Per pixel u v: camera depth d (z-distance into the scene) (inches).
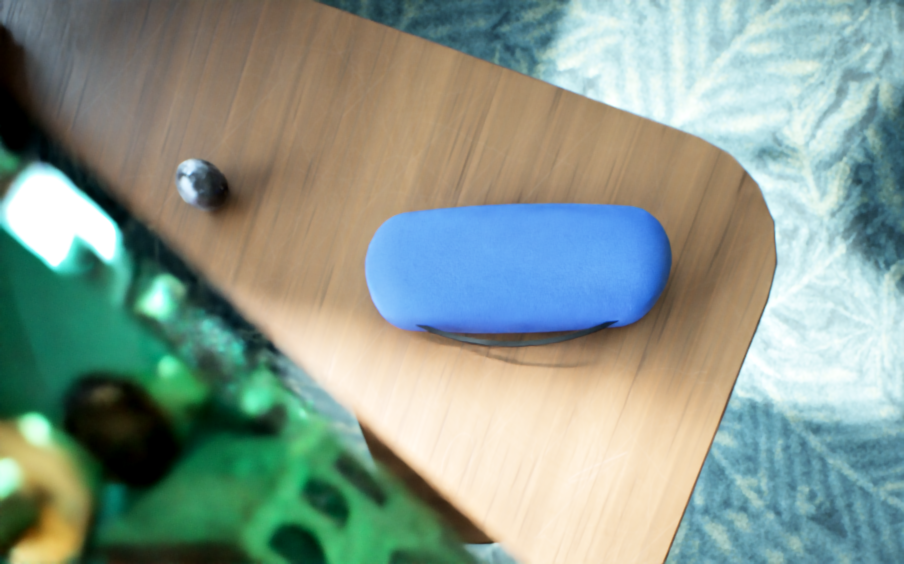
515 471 13.11
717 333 12.70
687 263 12.59
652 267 11.21
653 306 12.69
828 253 39.87
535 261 11.17
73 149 12.77
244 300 12.95
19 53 12.63
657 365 12.80
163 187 12.79
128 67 12.58
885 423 40.76
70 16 12.52
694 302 12.66
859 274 39.92
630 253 11.16
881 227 39.61
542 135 12.45
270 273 12.88
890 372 40.44
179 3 12.43
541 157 12.49
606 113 12.37
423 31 39.39
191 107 12.62
